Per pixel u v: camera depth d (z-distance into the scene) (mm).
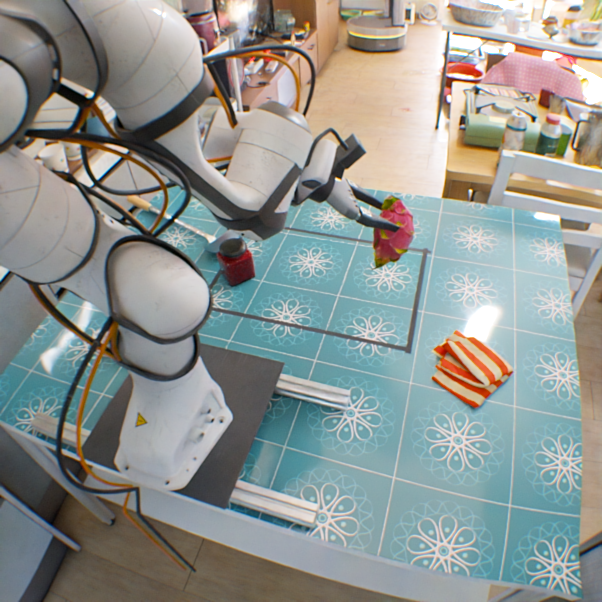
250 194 572
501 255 1128
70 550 1353
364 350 946
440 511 715
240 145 589
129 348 598
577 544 644
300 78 3392
